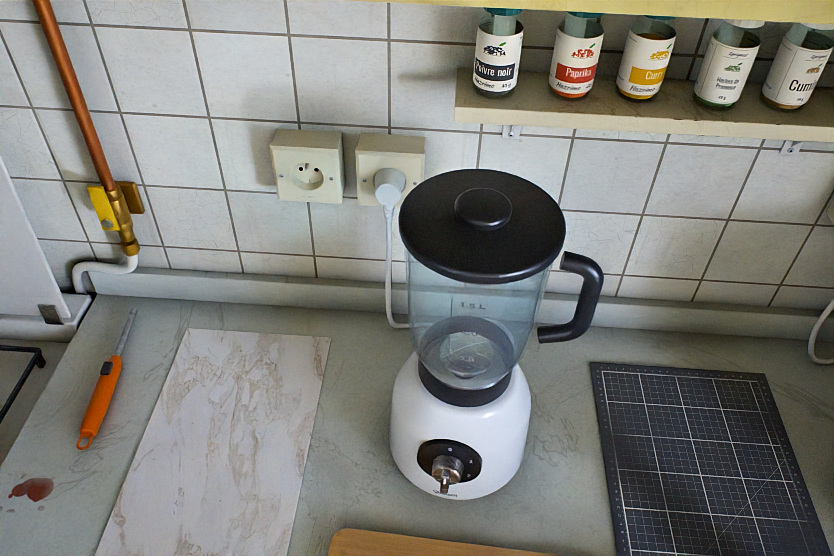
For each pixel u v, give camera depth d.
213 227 0.933
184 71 0.769
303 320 0.994
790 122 0.674
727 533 0.773
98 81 0.785
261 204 0.898
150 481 0.805
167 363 0.933
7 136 0.849
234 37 0.736
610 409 0.890
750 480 0.821
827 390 0.923
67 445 0.839
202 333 0.969
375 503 0.793
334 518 0.779
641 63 0.663
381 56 0.740
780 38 0.696
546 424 0.875
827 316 0.953
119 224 0.890
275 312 1.004
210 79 0.774
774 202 0.839
